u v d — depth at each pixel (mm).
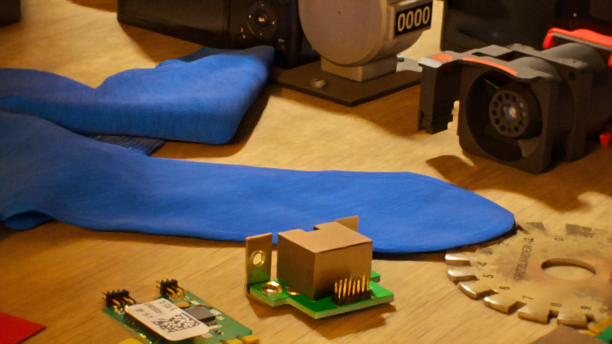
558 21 786
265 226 619
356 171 675
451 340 546
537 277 590
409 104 764
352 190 656
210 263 592
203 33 826
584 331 557
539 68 692
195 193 638
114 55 808
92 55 806
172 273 583
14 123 669
